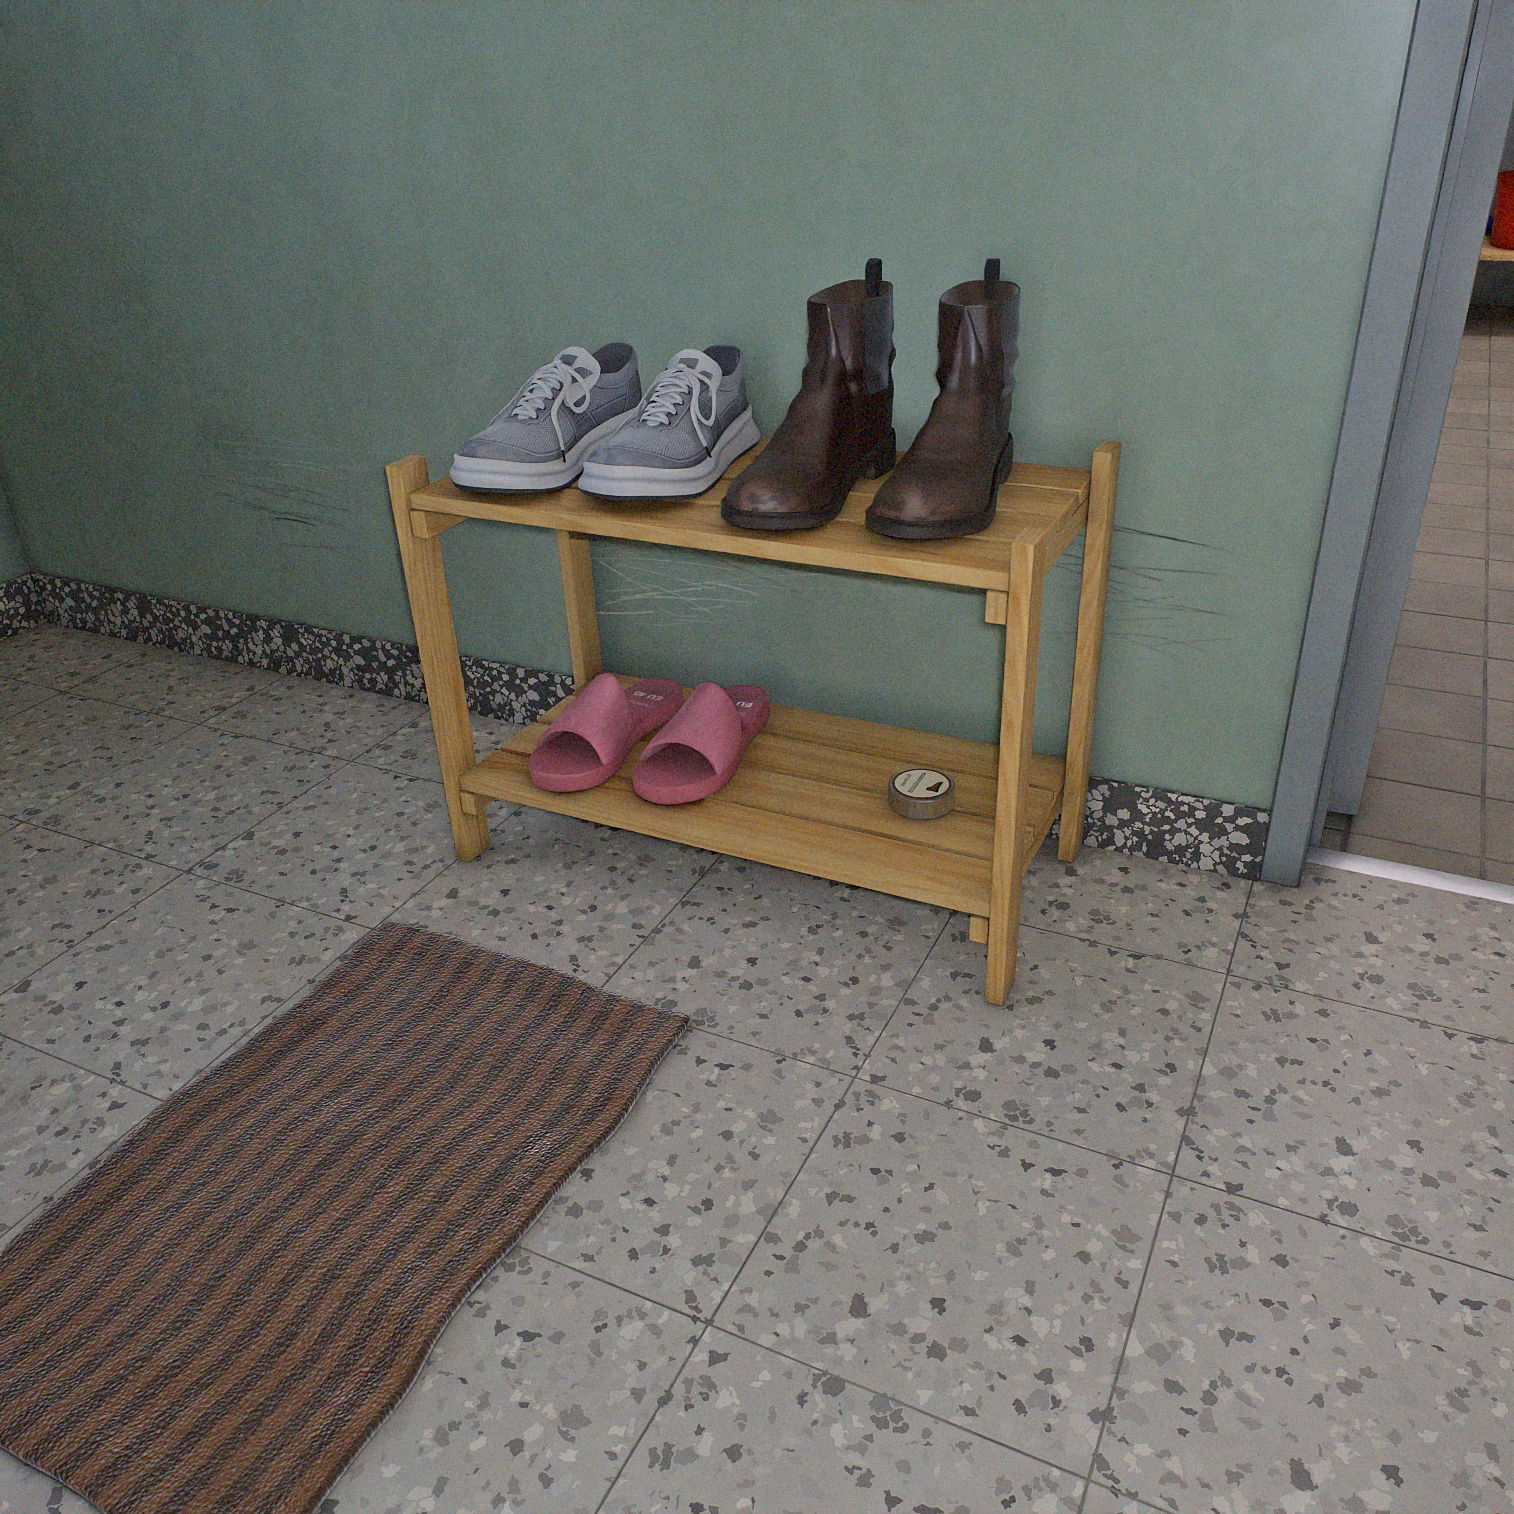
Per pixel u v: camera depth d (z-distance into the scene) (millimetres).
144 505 2090
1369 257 1183
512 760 1577
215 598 2118
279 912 1523
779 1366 982
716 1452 924
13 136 1849
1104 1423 934
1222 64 1165
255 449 1922
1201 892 1492
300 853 1633
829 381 1273
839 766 1535
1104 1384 959
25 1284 1063
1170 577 1401
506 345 1642
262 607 2077
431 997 1364
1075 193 1268
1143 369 1315
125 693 2064
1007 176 1288
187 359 1899
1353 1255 1050
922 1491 894
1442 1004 1310
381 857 1618
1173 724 1478
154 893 1568
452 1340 1011
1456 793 1659
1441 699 1885
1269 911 1455
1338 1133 1165
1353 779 1585
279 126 1642
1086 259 1291
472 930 1478
